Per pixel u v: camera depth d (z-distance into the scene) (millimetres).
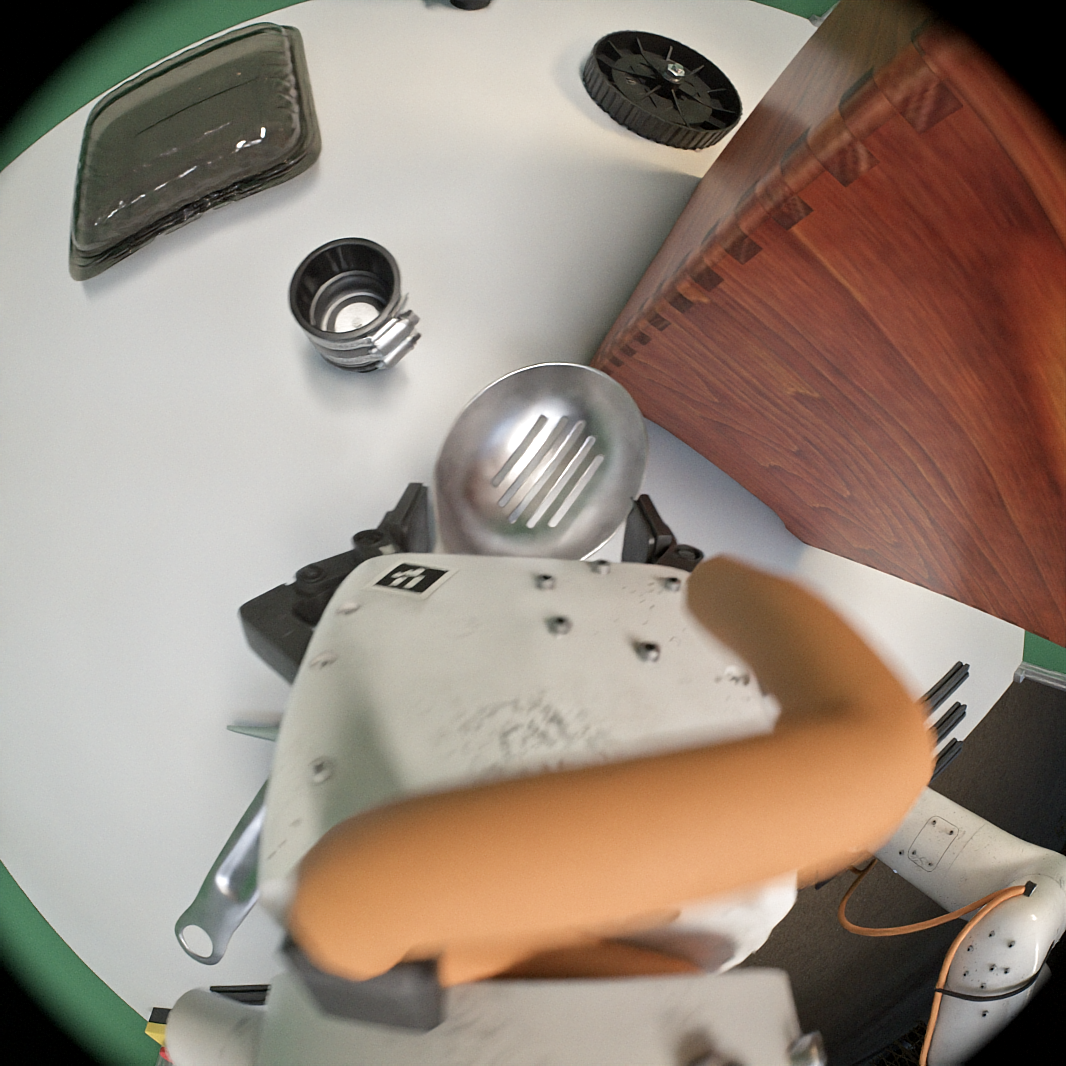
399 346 255
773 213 91
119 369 273
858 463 189
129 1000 299
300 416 309
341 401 314
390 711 80
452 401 329
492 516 214
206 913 147
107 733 293
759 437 242
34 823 272
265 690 321
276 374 302
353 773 68
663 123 308
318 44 262
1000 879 223
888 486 186
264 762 325
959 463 127
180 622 303
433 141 302
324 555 322
